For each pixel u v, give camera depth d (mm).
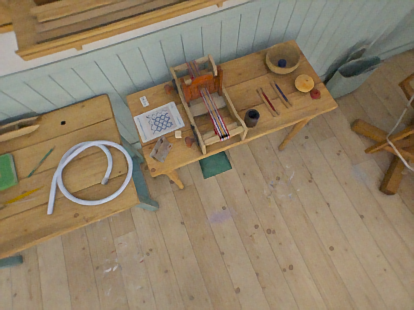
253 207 1649
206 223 1621
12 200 957
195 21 937
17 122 1030
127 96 1131
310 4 1112
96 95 1121
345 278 1495
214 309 1453
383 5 1343
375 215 1615
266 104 1091
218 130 936
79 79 994
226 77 1154
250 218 1625
